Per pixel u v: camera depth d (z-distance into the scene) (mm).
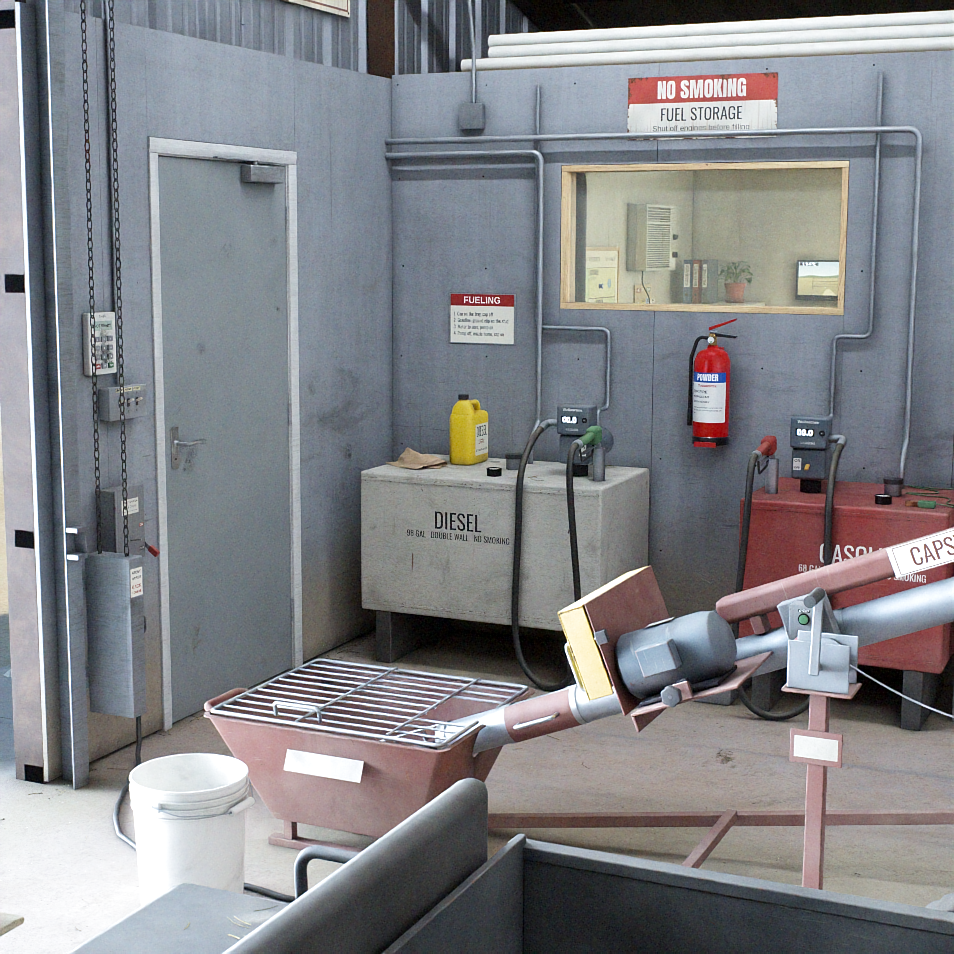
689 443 6451
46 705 4960
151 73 5244
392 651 6464
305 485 6352
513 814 4564
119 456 5222
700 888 2297
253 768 4405
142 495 5216
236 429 5874
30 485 4860
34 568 4898
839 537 5596
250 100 5801
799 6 8508
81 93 4922
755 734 5540
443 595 6300
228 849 3978
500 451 6814
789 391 6248
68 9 4988
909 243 5978
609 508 6057
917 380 6033
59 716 5022
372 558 6415
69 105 4873
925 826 4668
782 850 4482
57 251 4709
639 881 2339
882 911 2186
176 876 3934
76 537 4869
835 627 3816
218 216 5674
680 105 6276
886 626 3802
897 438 6094
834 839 4565
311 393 6348
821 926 2229
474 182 6697
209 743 5419
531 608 6143
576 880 2383
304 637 6424
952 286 5932
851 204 6049
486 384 6799
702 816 4410
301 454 6307
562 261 6577
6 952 3817
